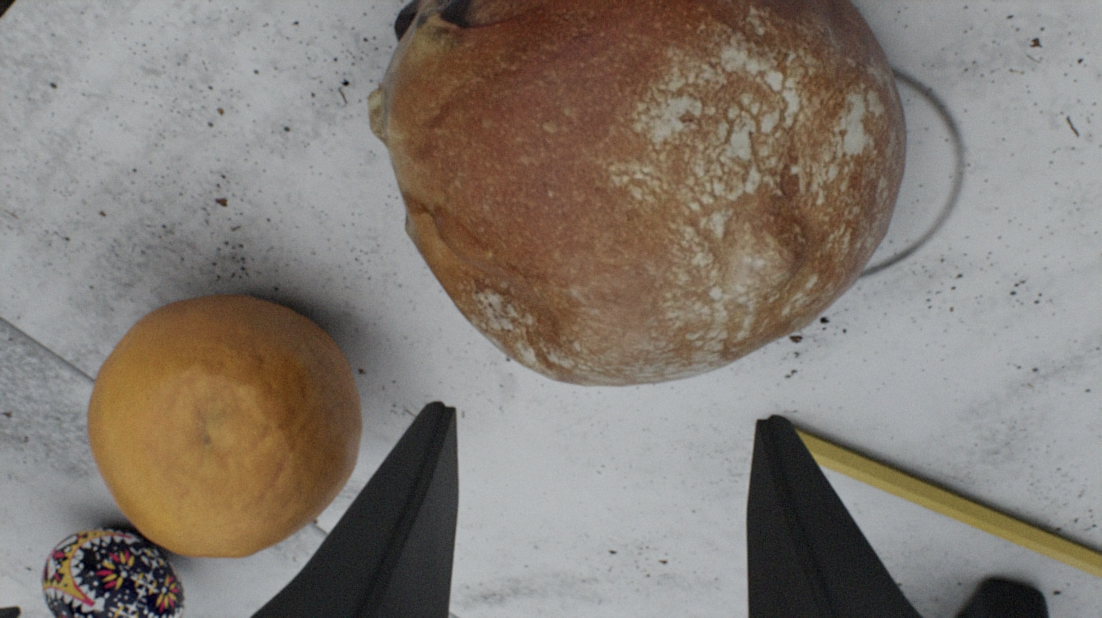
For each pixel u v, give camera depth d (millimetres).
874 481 294
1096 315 244
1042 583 336
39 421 346
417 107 176
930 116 210
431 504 84
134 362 240
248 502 238
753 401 286
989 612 326
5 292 296
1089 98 201
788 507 81
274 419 238
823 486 83
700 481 318
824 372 273
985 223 228
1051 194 220
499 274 186
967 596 348
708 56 158
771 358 271
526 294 185
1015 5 189
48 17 221
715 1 160
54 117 243
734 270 169
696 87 159
